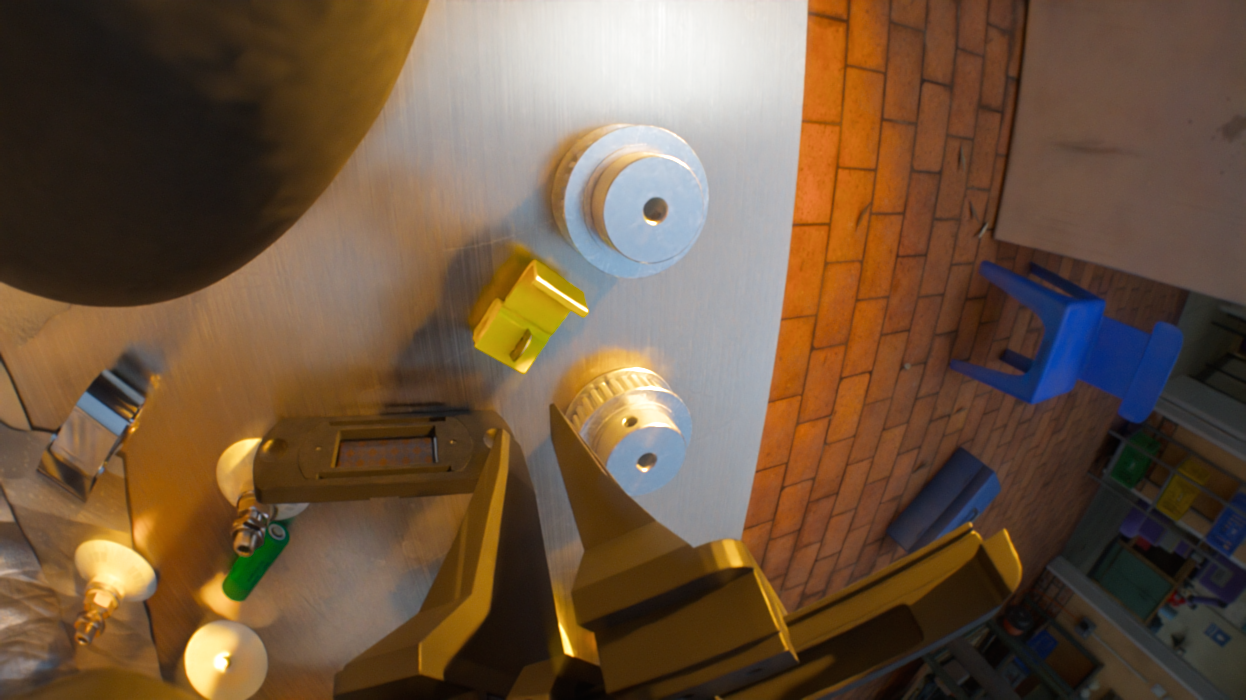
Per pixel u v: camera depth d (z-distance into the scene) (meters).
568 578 0.272
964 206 1.129
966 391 1.486
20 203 0.069
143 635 0.200
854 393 1.277
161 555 0.189
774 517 1.398
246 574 0.193
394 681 0.083
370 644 0.252
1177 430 2.187
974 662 2.099
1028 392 1.151
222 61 0.068
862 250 1.077
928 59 0.913
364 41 0.088
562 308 0.188
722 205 0.204
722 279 0.220
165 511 0.181
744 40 0.175
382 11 0.087
